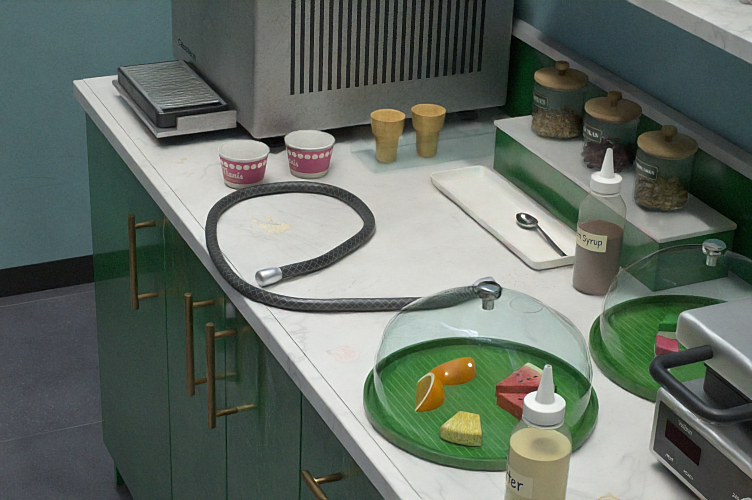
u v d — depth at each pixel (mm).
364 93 2423
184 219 2174
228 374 2151
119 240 2627
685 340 1566
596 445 1680
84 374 3458
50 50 3561
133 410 2737
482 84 2513
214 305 2160
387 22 2385
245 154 2313
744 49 1672
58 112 3636
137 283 2419
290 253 2087
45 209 3729
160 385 2524
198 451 2368
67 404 3341
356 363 1824
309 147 2361
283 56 2333
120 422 2853
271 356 1960
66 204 3748
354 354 1843
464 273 2051
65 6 3531
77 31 3570
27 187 3684
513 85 2564
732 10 1765
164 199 2241
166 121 2400
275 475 2025
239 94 2406
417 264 2070
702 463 1549
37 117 3618
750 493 1480
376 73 2416
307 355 1837
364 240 2113
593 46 2352
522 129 2315
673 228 2009
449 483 1604
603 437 1695
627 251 2061
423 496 1581
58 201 3735
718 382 1573
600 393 1781
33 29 3522
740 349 1502
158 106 2415
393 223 2187
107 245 2718
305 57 2350
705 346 1526
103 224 2721
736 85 2040
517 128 2318
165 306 2412
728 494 1515
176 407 2450
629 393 1783
